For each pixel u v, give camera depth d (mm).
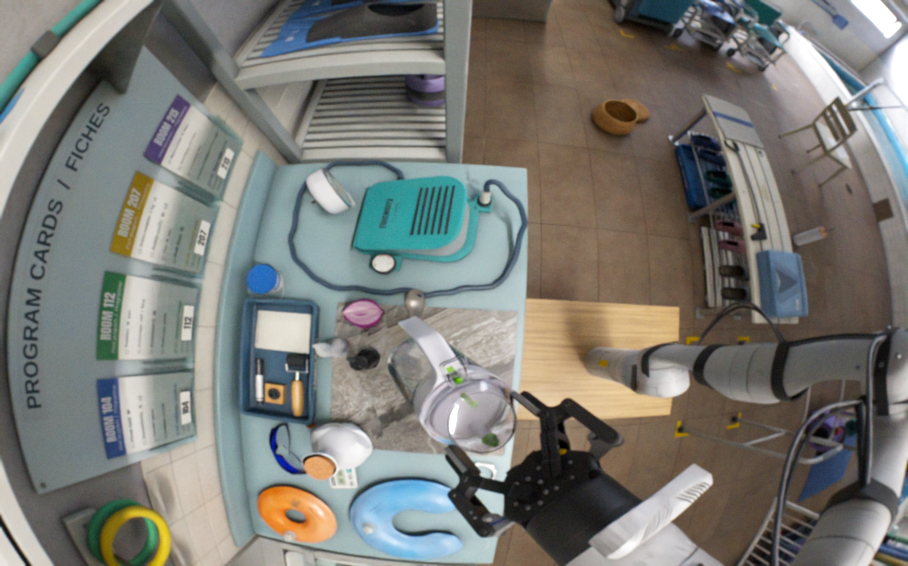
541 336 834
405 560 657
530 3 1783
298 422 655
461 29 376
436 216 647
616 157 1767
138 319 400
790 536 1140
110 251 340
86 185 273
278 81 491
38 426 187
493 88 1853
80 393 274
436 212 648
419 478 671
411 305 730
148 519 297
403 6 440
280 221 769
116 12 88
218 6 363
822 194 1759
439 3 494
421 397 288
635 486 1462
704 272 1652
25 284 198
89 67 190
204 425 570
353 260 751
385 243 683
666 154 1777
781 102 1934
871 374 116
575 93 1851
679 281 1645
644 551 120
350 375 708
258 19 503
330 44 473
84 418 271
